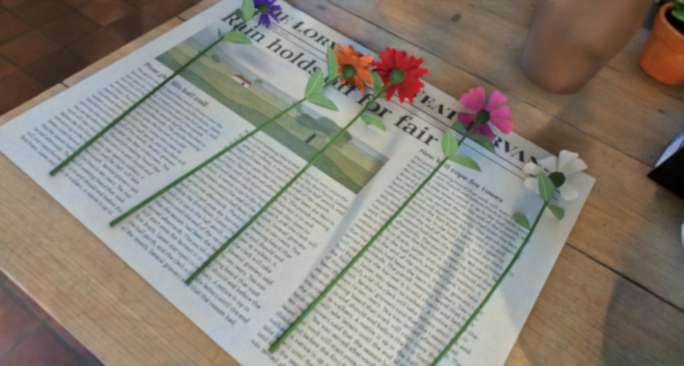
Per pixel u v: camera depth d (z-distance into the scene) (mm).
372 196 468
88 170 451
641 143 566
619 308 430
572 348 402
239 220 436
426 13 680
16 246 403
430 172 496
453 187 487
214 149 483
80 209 427
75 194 435
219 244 420
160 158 469
